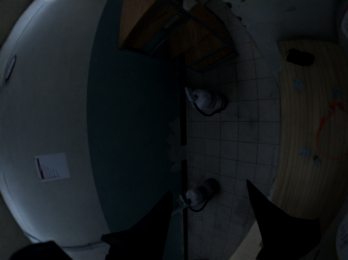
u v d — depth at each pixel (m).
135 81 1.213
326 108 0.215
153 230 0.097
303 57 0.225
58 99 0.736
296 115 0.281
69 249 0.557
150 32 0.761
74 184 0.826
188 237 1.870
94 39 0.868
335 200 0.158
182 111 1.681
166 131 1.517
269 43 0.354
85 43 0.818
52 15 0.403
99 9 0.806
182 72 1.654
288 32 0.258
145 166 1.331
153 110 1.382
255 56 1.054
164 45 1.427
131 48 0.864
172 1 0.534
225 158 1.374
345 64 0.114
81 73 0.847
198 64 1.450
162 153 1.486
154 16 0.627
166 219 0.117
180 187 1.711
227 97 1.312
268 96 1.026
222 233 1.406
